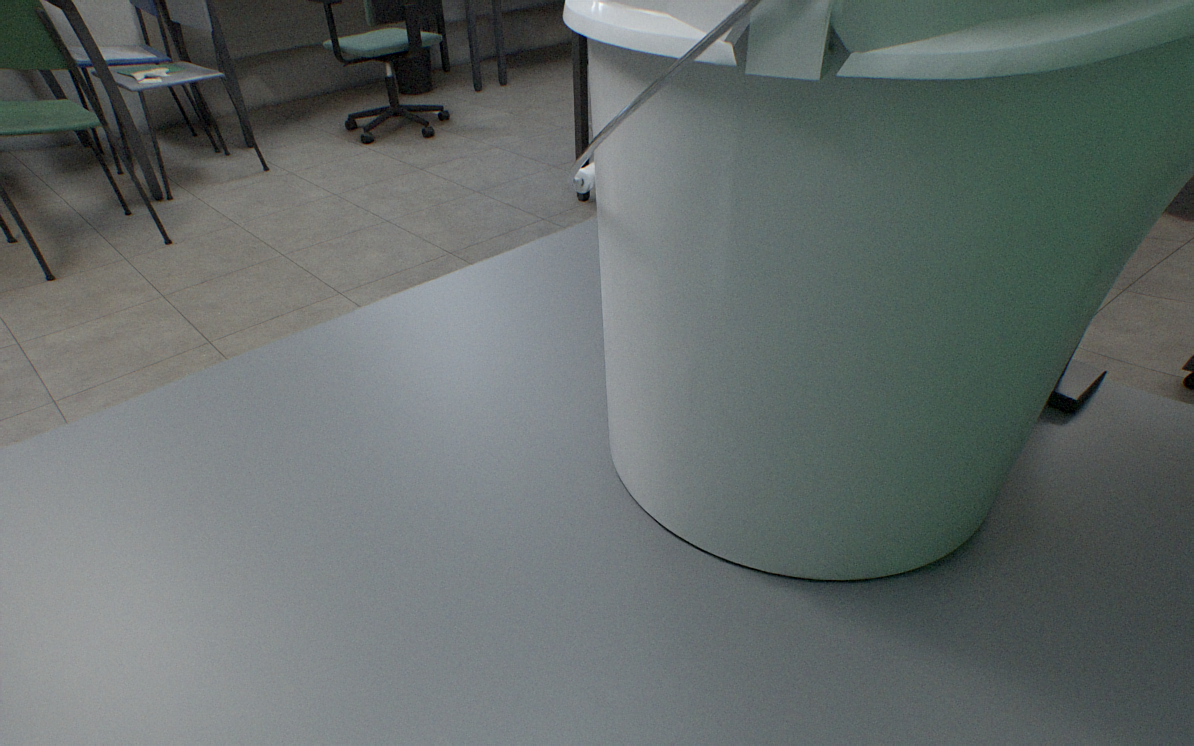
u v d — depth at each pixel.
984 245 0.275
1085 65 0.235
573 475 0.497
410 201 3.101
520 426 0.543
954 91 0.239
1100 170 0.262
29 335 2.316
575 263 0.757
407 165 3.477
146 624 0.411
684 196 0.308
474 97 4.453
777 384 0.335
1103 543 0.431
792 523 0.389
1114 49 0.224
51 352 2.228
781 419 0.347
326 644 0.397
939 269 0.282
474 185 3.225
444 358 0.622
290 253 2.728
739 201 0.291
